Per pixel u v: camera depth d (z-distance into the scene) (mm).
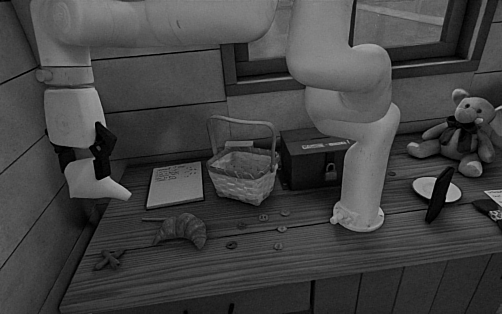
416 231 723
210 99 1015
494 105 1162
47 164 891
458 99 1002
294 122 1094
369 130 615
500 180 873
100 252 732
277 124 1090
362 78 392
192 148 1095
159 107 1017
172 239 753
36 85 883
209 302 694
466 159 915
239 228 768
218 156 891
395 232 725
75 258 979
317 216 792
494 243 677
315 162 853
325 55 370
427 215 729
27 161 806
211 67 964
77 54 499
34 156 837
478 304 839
